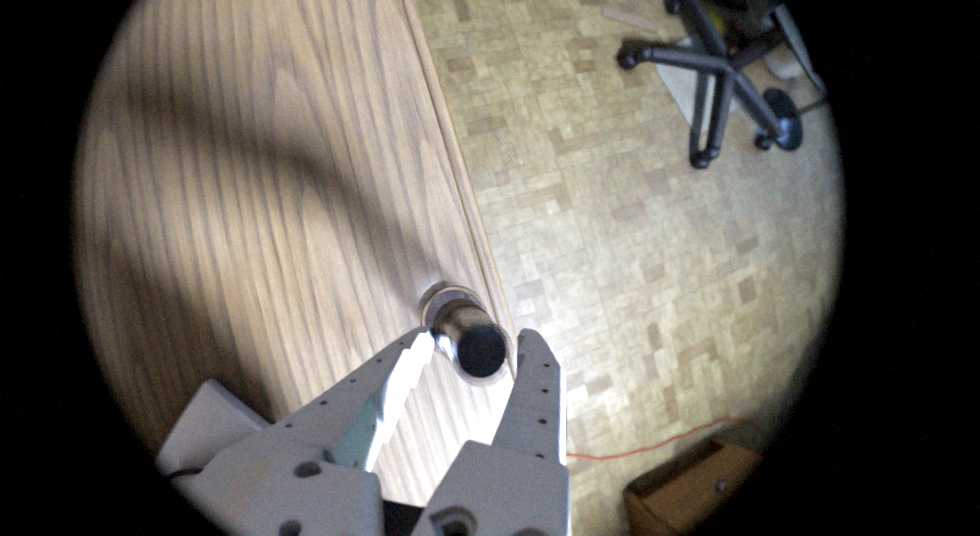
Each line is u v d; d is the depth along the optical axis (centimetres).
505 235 89.6
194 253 16.6
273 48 18.7
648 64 104.7
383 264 18.0
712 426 91.4
